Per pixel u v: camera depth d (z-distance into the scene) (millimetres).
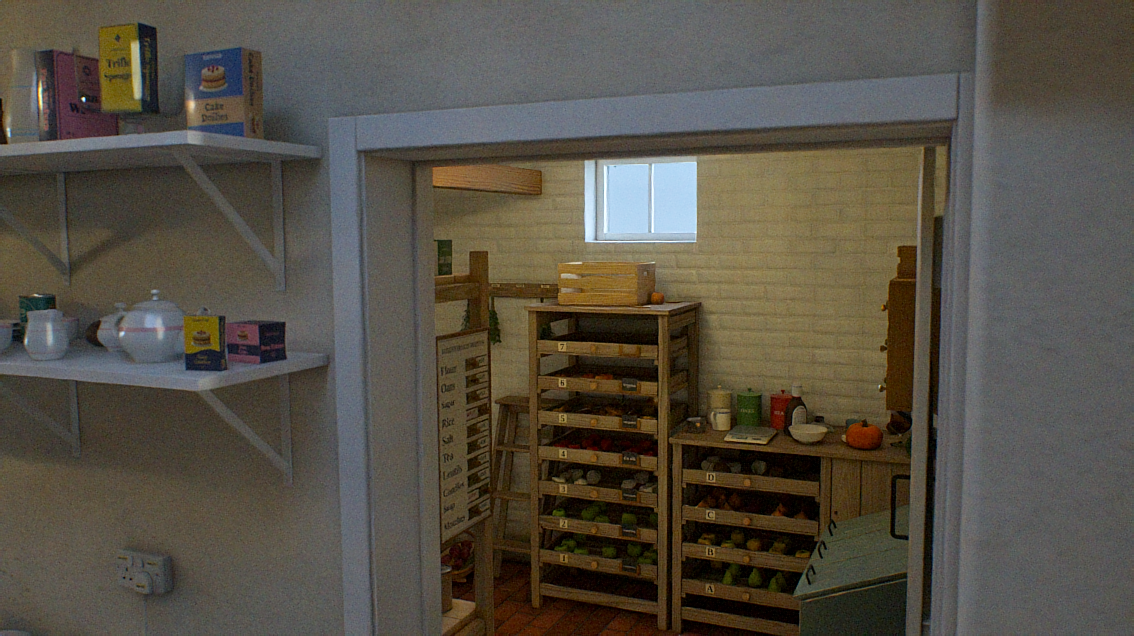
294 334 1880
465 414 2227
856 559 3033
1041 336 816
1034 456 827
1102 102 777
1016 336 824
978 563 854
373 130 1738
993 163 820
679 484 4082
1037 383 820
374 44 1739
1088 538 814
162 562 2061
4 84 2183
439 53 1683
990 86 804
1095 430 804
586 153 1759
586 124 1559
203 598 2055
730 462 4382
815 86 1399
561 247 4790
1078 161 792
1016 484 835
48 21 2102
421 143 1697
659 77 1515
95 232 2096
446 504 2157
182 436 2038
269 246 1887
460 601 2462
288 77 1830
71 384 2169
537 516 4394
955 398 1355
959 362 1349
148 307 1720
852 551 3137
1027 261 815
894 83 1352
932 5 1336
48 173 2103
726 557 4020
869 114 1371
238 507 1987
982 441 844
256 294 1913
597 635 4140
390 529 1893
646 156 1712
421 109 1709
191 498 2043
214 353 1615
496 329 4909
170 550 2086
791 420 4057
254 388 1938
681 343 4409
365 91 1757
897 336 2706
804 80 1420
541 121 1593
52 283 2172
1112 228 786
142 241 2036
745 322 4425
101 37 1746
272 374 1698
